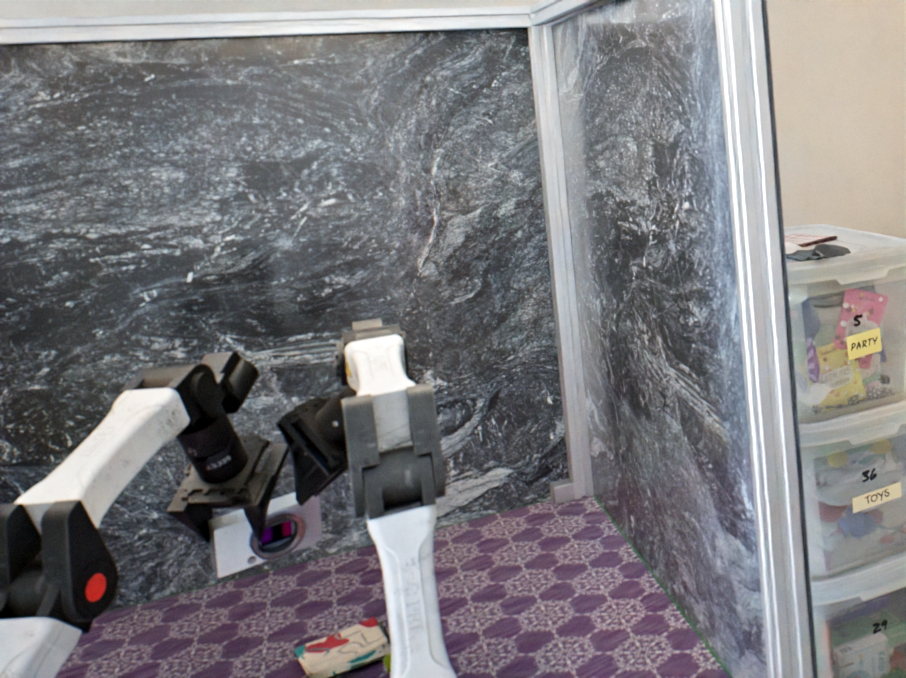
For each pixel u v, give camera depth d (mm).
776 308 1105
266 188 1810
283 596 1722
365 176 1886
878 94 3291
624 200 1651
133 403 1153
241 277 1795
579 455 2061
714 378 1340
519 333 2028
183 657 1545
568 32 1885
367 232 1890
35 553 1025
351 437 1060
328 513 1871
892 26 3311
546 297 2051
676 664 1432
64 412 1679
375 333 1278
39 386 1662
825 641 2435
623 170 1639
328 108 1854
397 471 1072
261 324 1812
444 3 2627
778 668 1122
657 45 1420
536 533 1904
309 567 1827
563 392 2058
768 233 1098
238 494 1286
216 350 1780
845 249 2407
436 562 1811
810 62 3164
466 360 1981
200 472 1278
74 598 996
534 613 1604
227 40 1776
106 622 1673
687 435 1469
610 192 1725
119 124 1705
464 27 1926
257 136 1801
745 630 1326
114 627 1654
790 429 1117
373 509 1053
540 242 2043
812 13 3163
